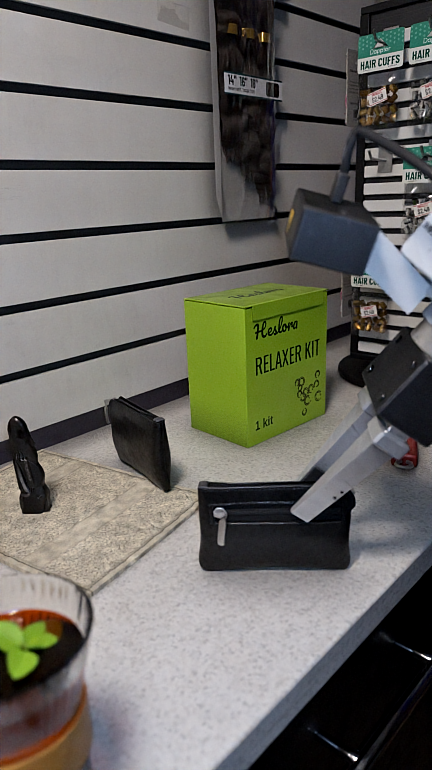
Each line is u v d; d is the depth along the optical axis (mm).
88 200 700
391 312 896
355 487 608
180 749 328
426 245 344
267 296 717
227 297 723
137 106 727
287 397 745
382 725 452
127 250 757
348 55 851
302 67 965
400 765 619
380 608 451
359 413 439
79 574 479
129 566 492
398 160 829
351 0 1011
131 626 424
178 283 836
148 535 530
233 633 413
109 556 501
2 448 698
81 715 279
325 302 760
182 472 658
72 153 673
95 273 727
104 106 693
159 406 870
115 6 679
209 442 735
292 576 471
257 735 346
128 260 761
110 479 640
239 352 681
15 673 264
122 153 724
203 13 777
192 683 372
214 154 839
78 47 655
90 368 748
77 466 675
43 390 703
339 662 413
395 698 574
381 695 537
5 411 671
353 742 508
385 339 909
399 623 537
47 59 631
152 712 352
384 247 354
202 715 349
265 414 721
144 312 797
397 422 389
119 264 751
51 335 697
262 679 373
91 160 694
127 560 495
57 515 571
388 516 551
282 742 408
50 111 644
